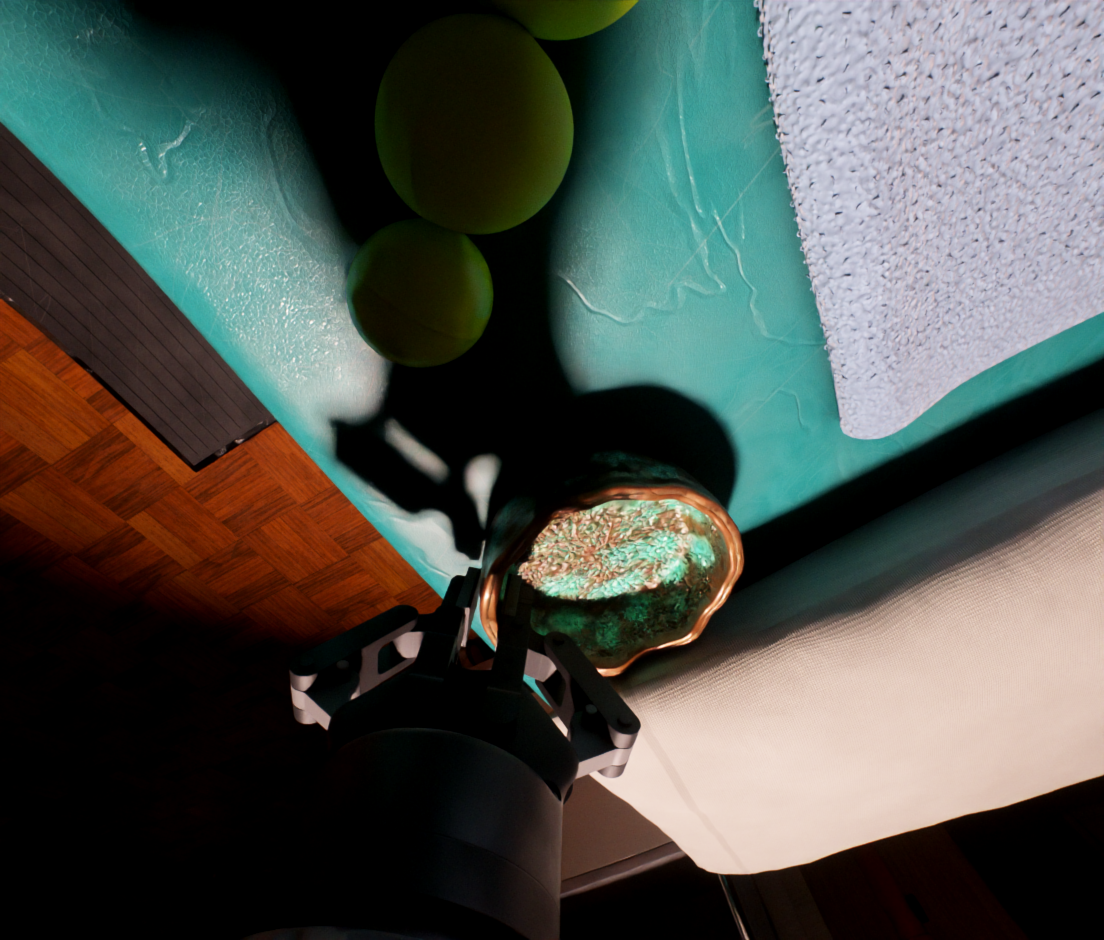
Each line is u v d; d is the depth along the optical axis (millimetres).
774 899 1046
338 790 120
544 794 136
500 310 201
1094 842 4461
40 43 133
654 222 190
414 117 116
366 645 195
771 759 278
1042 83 165
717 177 183
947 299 209
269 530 982
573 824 853
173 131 147
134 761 1372
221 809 1620
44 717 1194
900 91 154
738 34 157
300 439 224
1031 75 162
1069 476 252
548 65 121
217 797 1567
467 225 141
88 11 130
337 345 198
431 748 128
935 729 268
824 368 243
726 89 166
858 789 302
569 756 165
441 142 118
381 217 173
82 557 936
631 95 163
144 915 1846
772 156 181
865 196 171
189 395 573
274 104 147
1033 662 250
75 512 877
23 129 144
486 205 132
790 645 266
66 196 440
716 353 229
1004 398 278
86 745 1291
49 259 465
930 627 248
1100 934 6797
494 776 127
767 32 150
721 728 270
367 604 1147
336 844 105
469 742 133
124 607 1029
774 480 282
